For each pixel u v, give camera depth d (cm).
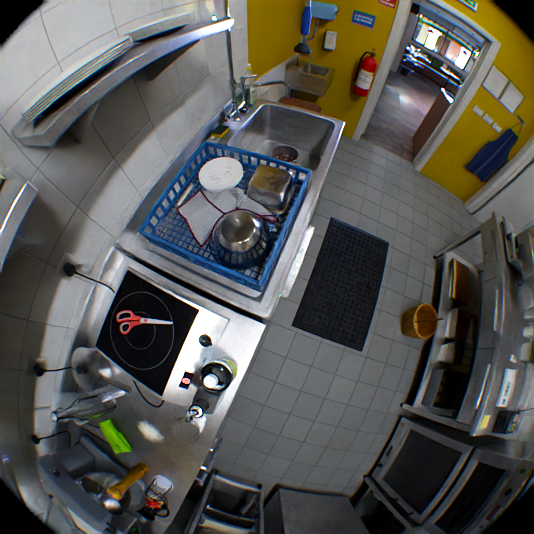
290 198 83.9
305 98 197.2
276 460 117.2
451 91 379.0
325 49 131.4
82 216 49.7
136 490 38.9
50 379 42.8
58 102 15.6
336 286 163.4
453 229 187.4
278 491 96.1
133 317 57.8
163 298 61.3
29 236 31.6
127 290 61.6
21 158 21.0
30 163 24.5
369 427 125.6
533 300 69.7
